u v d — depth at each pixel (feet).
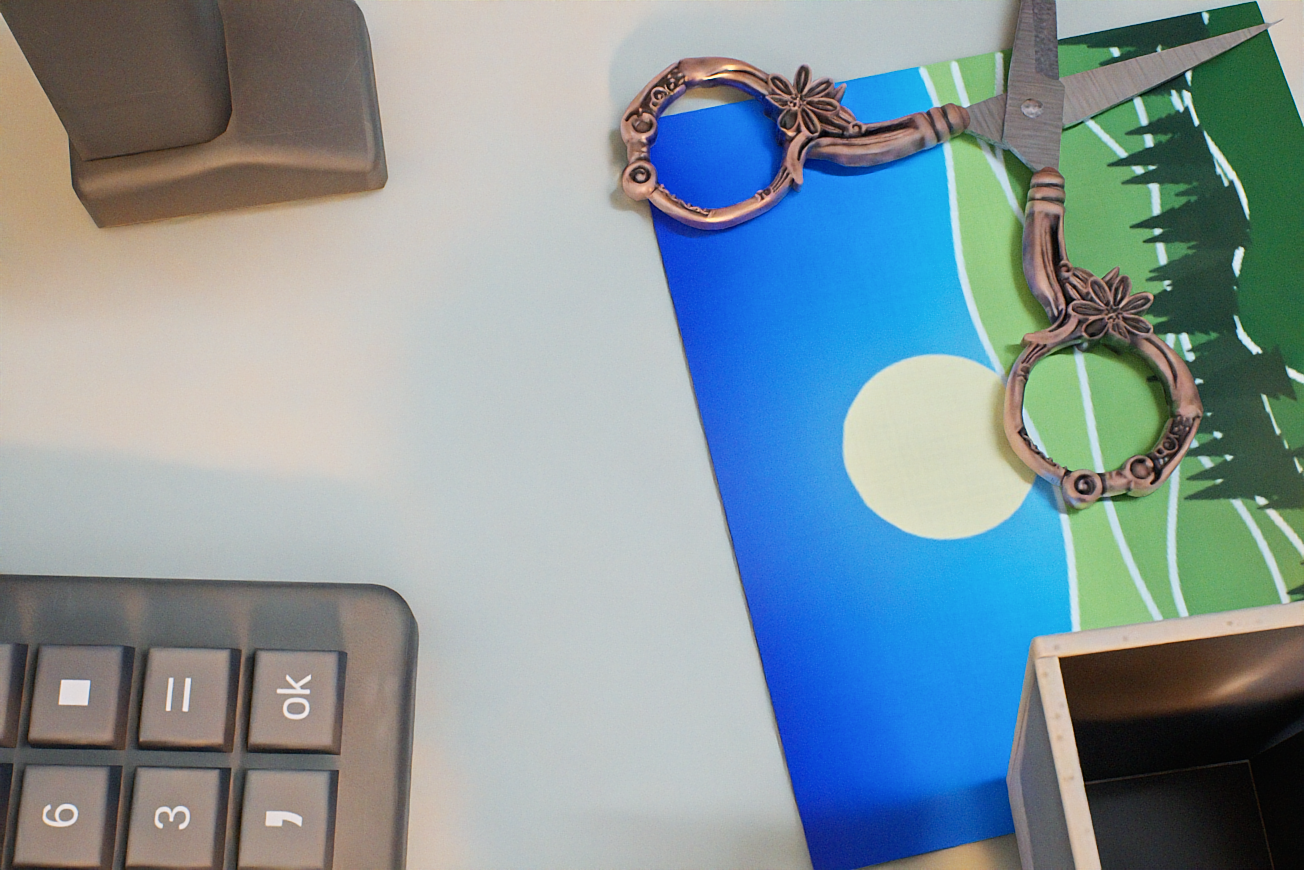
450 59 1.275
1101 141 1.253
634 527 1.169
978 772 1.116
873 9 1.290
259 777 1.051
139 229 1.232
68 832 1.035
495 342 1.208
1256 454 1.182
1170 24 1.282
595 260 1.227
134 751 1.071
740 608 1.153
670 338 1.210
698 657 1.143
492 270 1.225
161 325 1.210
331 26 1.227
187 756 1.072
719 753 1.124
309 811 1.047
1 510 1.169
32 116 1.258
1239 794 1.102
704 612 1.152
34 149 1.251
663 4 1.290
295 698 1.067
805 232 1.230
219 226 1.233
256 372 1.200
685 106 1.264
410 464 1.181
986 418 1.189
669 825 1.110
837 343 1.205
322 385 1.198
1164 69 1.256
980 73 1.269
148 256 1.226
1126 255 1.226
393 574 1.158
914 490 1.173
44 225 1.233
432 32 1.281
